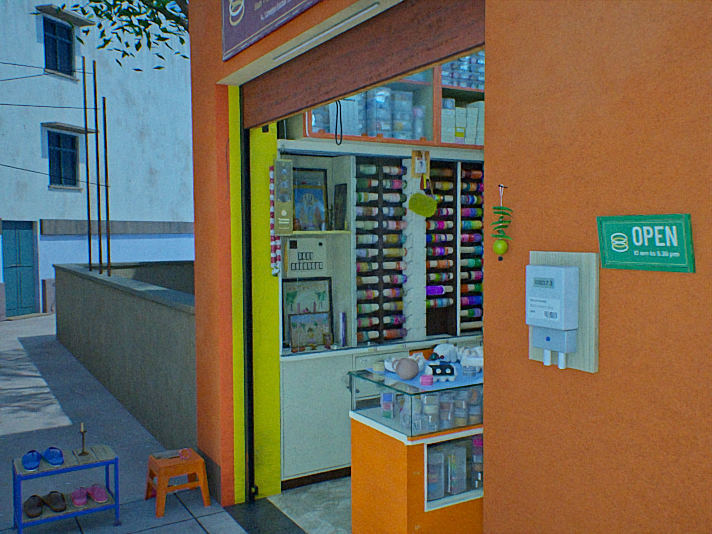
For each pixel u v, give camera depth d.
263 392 4.330
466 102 5.350
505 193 1.968
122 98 16.532
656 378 1.566
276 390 4.376
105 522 4.022
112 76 16.191
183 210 18.994
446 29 2.430
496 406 2.031
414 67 2.603
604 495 1.704
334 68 3.141
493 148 2.006
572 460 1.787
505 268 1.978
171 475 4.128
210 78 4.150
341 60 3.083
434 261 5.049
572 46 1.744
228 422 4.218
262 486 4.355
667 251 1.517
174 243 18.605
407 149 4.772
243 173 4.150
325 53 3.211
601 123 1.673
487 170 2.031
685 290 1.497
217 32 4.013
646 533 1.605
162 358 5.340
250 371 4.263
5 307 13.201
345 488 4.499
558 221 1.800
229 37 3.785
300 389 4.464
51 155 14.560
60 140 14.736
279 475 4.413
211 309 4.281
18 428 5.967
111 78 16.159
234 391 4.230
